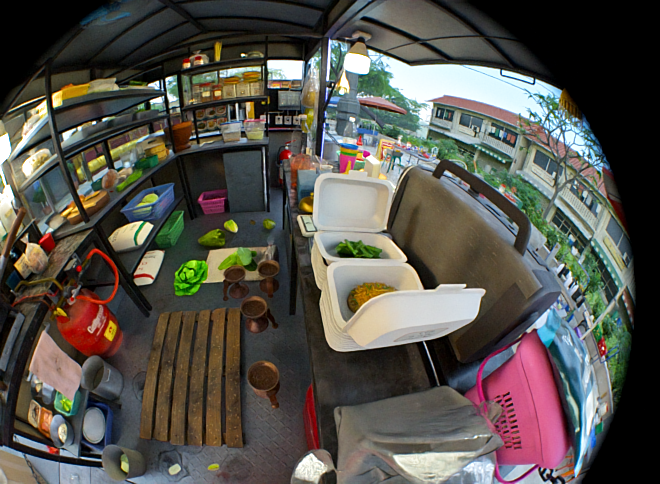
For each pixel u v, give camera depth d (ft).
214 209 5.620
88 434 1.748
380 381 1.043
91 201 1.955
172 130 3.489
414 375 1.052
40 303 1.065
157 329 3.077
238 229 5.096
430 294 0.551
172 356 2.795
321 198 1.327
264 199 5.481
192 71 2.427
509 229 0.764
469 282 0.905
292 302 3.171
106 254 2.177
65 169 1.137
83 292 2.247
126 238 3.022
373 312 0.597
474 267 0.857
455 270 1.018
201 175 5.411
